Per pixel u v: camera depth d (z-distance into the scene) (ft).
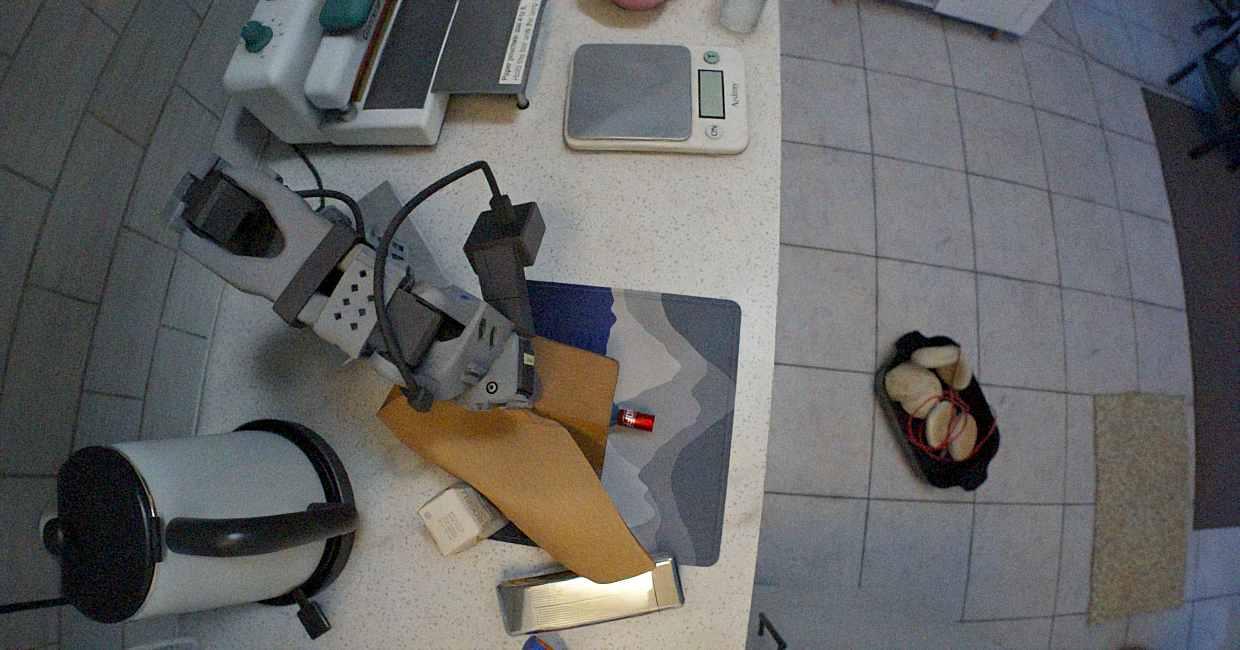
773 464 4.362
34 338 0.962
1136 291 4.525
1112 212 4.707
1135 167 4.812
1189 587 3.871
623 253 1.649
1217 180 4.738
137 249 1.285
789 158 4.894
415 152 1.748
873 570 4.148
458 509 1.187
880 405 4.421
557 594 1.378
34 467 0.962
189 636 1.440
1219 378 4.266
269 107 1.478
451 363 0.957
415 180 1.726
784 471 4.347
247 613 1.457
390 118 1.596
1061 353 4.437
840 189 4.819
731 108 1.678
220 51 1.463
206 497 1.005
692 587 1.452
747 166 1.694
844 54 5.129
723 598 1.442
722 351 1.576
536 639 1.338
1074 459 4.232
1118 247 4.627
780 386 4.485
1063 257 4.624
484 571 1.477
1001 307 4.548
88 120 1.033
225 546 0.864
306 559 1.318
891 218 4.749
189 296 1.529
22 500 0.920
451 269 1.658
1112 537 4.037
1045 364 4.424
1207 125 4.902
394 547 1.496
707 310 1.601
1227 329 4.367
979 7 4.607
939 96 5.010
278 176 0.850
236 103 1.602
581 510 1.216
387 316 0.850
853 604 3.350
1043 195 4.762
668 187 1.687
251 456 1.233
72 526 0.804
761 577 4.182
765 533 4.253
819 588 3.801
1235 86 4.137
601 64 1.710
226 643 1.436
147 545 0.819
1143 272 4.563
